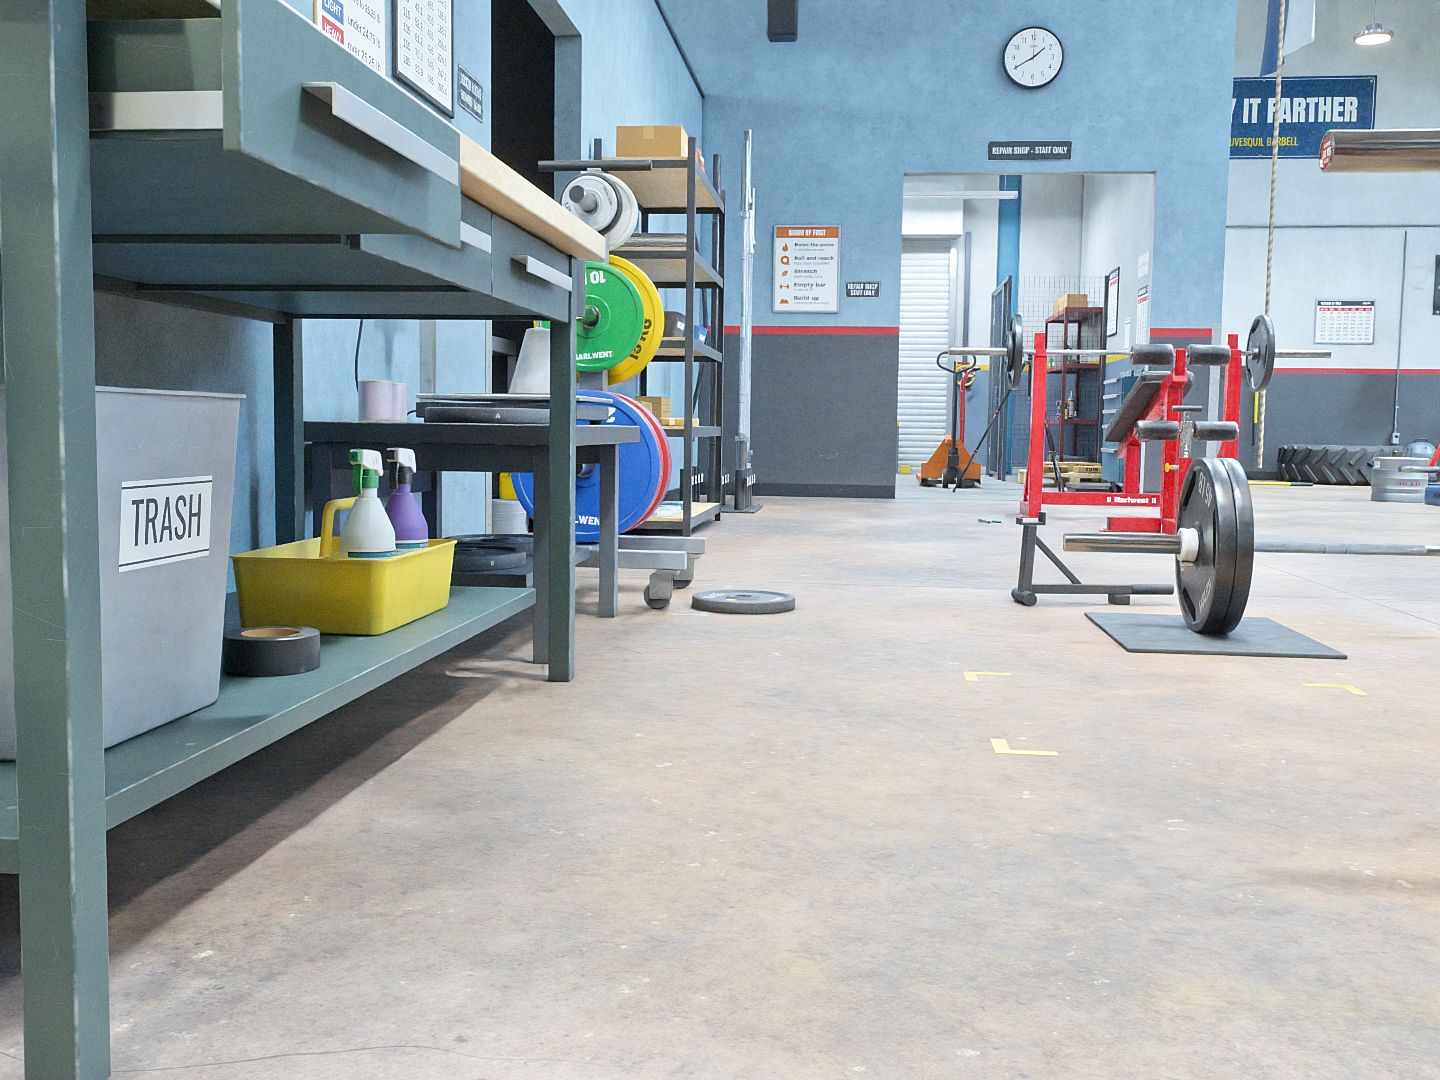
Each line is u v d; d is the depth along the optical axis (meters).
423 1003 1.182
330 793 1.842
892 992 1.219
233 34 0.972
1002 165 9.564
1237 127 14.745
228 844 1.615
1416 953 1.331
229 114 0.977
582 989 1.216
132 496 1.315
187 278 2.003
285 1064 1.067
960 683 2.709
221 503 1.500
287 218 1.391
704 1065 1.075
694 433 6.094
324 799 1.813
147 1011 1.158
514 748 2.112
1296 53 14.631
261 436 2.753
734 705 2.462
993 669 2.873
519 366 3.281
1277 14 13.658
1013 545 5.987
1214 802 1.864
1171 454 6.820
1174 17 9.352
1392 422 14.826
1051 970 1.275
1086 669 2.890
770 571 4.758
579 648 3.063
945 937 1.353
